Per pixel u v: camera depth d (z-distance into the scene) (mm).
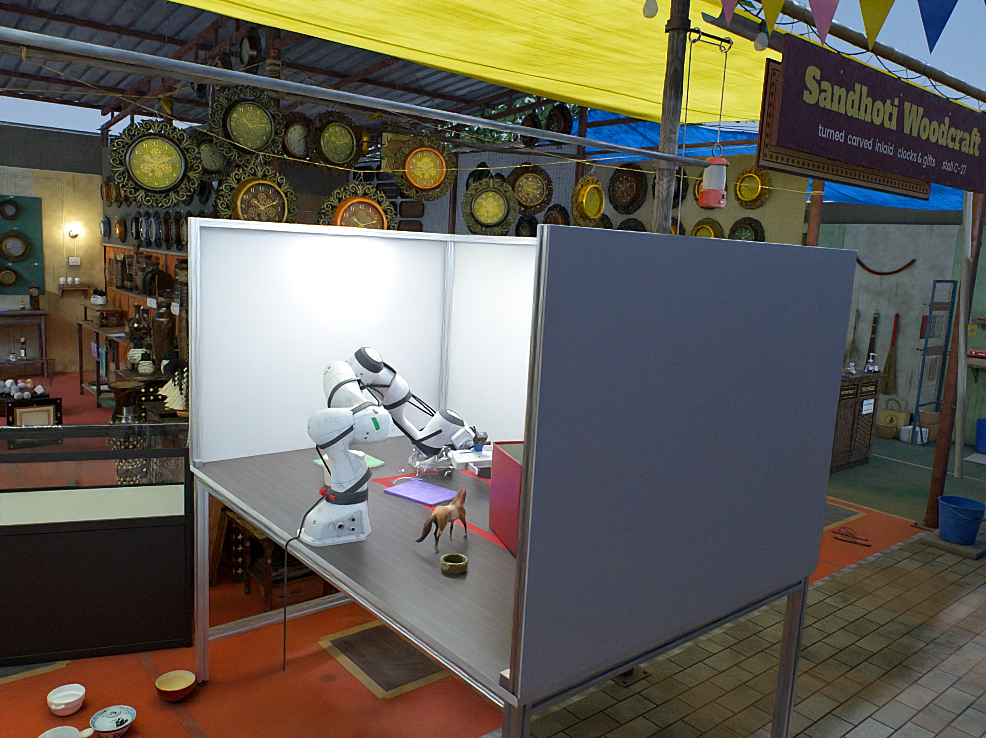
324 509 2314
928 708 3230
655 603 1805
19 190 8860
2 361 8812
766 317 1925
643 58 4060
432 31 3714
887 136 3779
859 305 9037
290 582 3770
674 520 1803
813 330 2087
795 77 3191
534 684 1572
